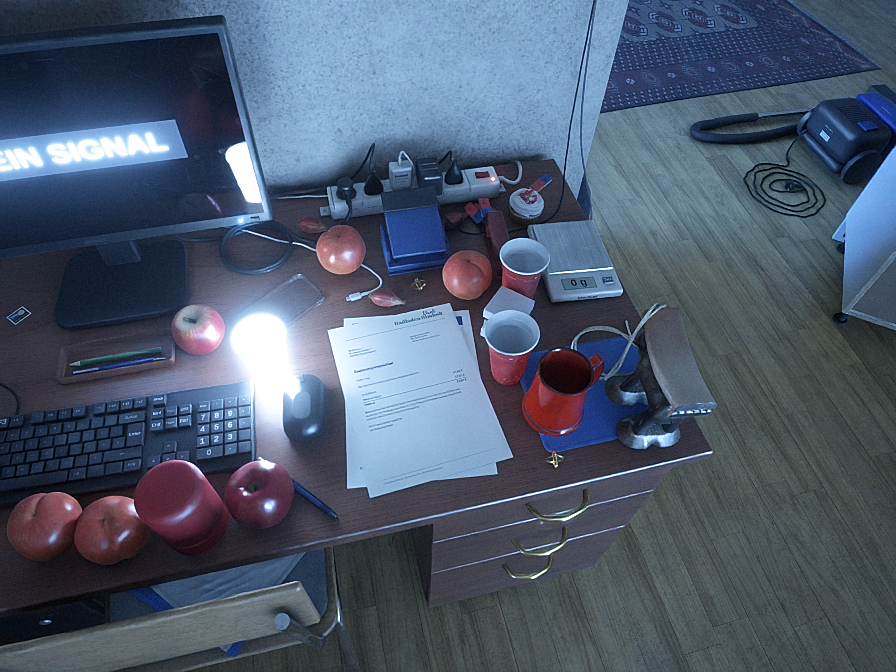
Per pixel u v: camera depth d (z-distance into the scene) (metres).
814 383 1.871
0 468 0.810
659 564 1.520
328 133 1.157
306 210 1.172
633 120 2.681
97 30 0.709
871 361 1.932
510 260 1.017
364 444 0.878
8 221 0.865
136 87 0.762
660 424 0.895
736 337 1.968
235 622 0.703
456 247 1.128
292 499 0.788
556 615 1.438
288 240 1.122
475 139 1.251
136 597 1.006
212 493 0.746
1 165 0.795
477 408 0.922
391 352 0.977
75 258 1.053
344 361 0.963
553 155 1.336
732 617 1.449
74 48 0.707
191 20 0.730
